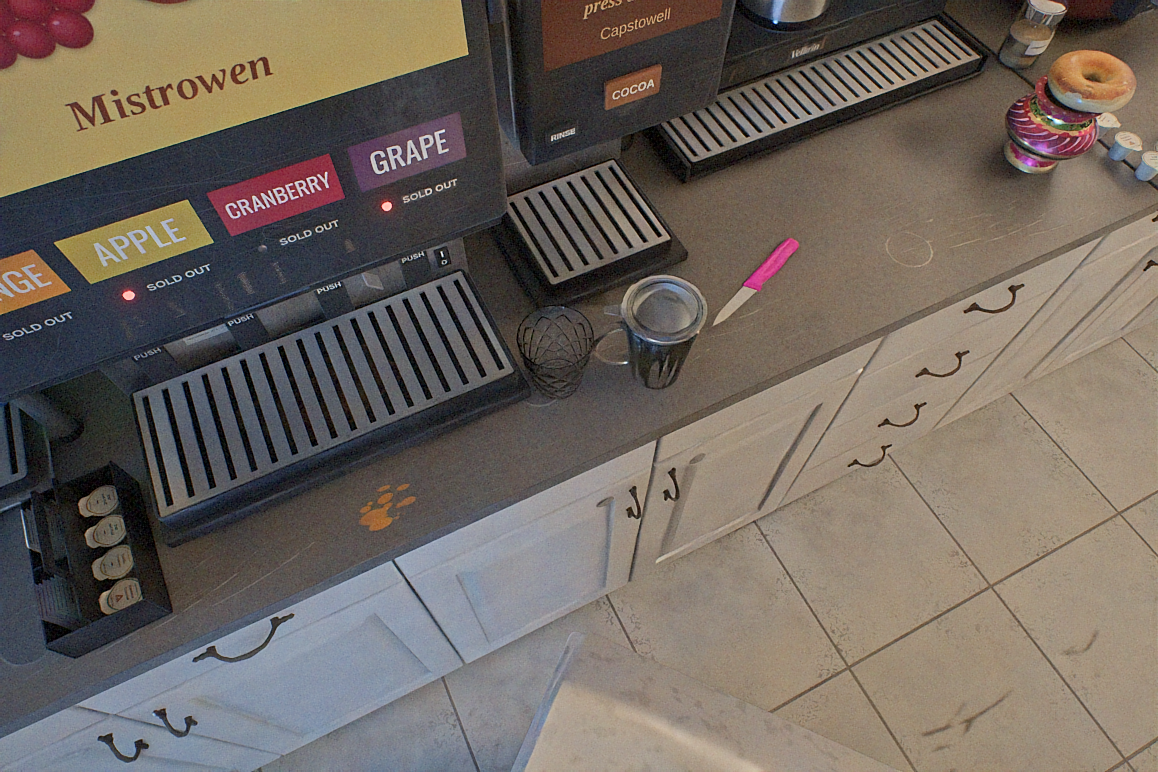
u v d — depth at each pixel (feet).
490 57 1.613
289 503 2.780
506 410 2.976
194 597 2.605
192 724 3.404
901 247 3.396
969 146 3.724
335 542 2.704
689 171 3.506
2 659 2.502
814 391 3.782
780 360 3.092
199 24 1.287
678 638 5.432
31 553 2.519
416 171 1.755
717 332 3.163
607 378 3.050
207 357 2.813
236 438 2.627
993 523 5.869
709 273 3.322
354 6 1.383
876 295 3.260
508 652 5.385
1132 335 6.761
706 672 5.314
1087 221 3.473
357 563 2.665
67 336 1.679
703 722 2.291
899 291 3.271
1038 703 5.209
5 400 1.869
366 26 1.423
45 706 2.431
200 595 2.609
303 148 1.572
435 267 2.990
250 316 2.481
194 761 3.967
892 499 5.970
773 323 3.186
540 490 2.882
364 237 1.846
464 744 5.084
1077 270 4.176
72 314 1.637
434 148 1.725
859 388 4.064
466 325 2.869
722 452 3.891
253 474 2.558
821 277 3.310
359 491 2.803
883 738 5.100
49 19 1.182
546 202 3.391
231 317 1.991
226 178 1.546
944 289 3.276
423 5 1.442
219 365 2.779
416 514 2.757
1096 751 5.057
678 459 3.637
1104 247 4.047
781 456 4.449
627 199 3.304
